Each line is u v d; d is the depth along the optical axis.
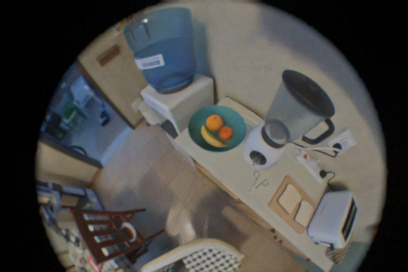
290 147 0.499
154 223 1.212
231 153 0.500
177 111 0.485
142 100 1.306
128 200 1.277
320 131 0.339
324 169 0.442
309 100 0.133
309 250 0.371
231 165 0.486
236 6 0.111
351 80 0.095
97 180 1.343
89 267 0.387
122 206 1.254
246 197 0.452
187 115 0.565
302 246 0.382
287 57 0.215
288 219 0.410
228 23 0.200
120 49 0.507
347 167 0.300
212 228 1.205
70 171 0.835
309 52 0.143
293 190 0.428
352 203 0.252
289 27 0.108
